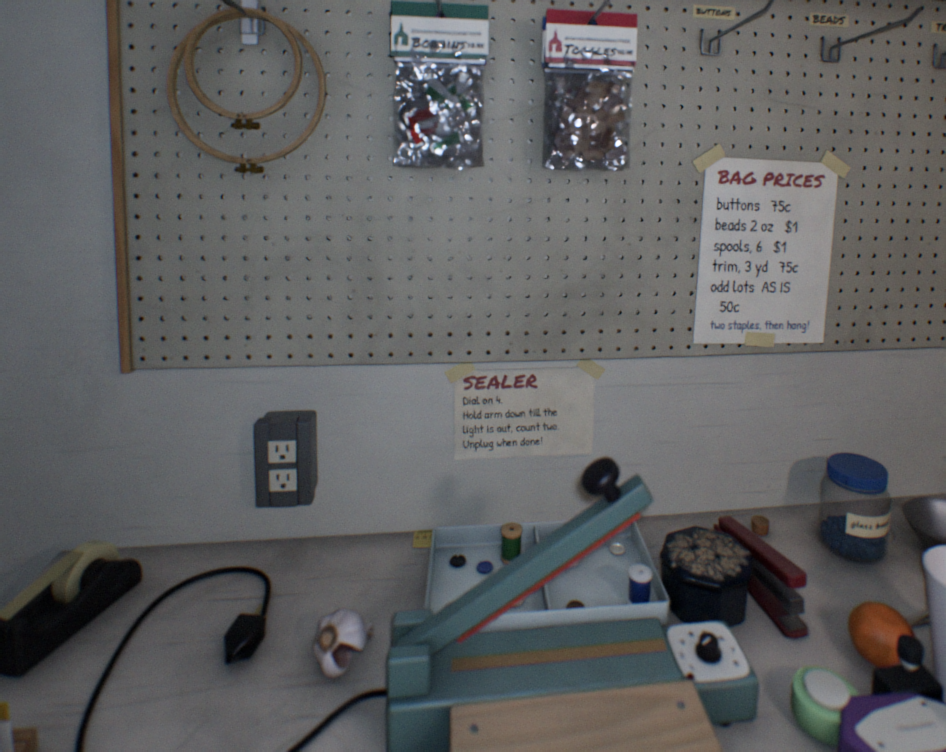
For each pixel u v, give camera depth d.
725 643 0.594
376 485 0.831
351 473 0.825
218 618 0.673
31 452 0.764
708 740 0.481
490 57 0.763
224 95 0.723
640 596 0.692
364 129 0.749
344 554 0.788
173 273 0.732
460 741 0.477
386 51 0.745
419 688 0.515
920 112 0.854
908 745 0.500
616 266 0.810
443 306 0.782
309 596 0.711
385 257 0.767
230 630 0.625
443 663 0.551
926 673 0.574
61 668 0.600
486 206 0.779
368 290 0.767
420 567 0.767
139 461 0.784
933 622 0.592
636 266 0.814
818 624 0.684
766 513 0.900
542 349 0.806
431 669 0.544
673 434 0.887
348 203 0.754
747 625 0.681
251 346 0.753
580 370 0.854
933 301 0.884
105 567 0.680
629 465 0.881
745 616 0.695
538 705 0.510
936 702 0.541
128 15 0.700
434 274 0.777
